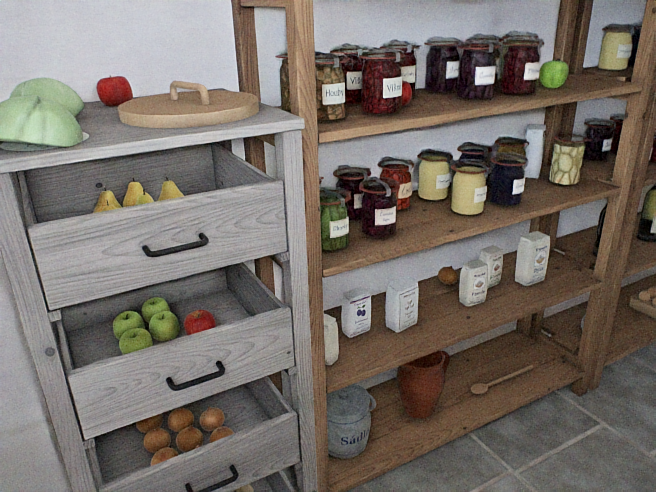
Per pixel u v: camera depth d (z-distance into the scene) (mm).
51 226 868
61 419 991
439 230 1483
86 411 1009
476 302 1779
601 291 1920
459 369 2092
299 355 1213
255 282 1296
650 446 1879
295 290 1145
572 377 2033
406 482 1767
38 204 1217
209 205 986
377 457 1708
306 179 1181
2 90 1148
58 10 1146
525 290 1861
